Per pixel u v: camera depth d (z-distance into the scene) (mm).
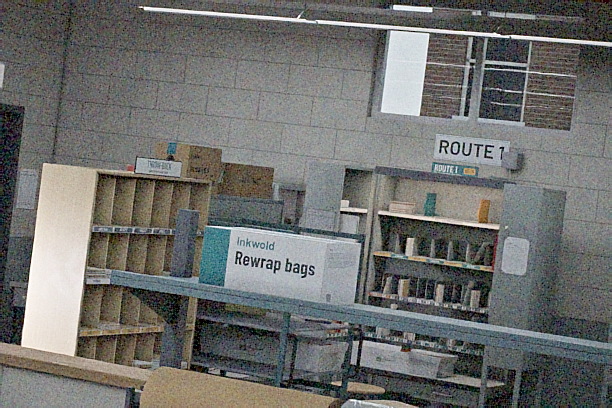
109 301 6941
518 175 10714
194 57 11800
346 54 11286
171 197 7188
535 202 9863
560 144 10603
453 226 10880
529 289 9852
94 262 6805
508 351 9890
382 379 11039
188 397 3851
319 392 10478
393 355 10390
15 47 11733
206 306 8098
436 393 10201
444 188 10920
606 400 9624
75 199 6666
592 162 10506
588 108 10535
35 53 11949
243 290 3729
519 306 9874
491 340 3467
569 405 10494
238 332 7853
